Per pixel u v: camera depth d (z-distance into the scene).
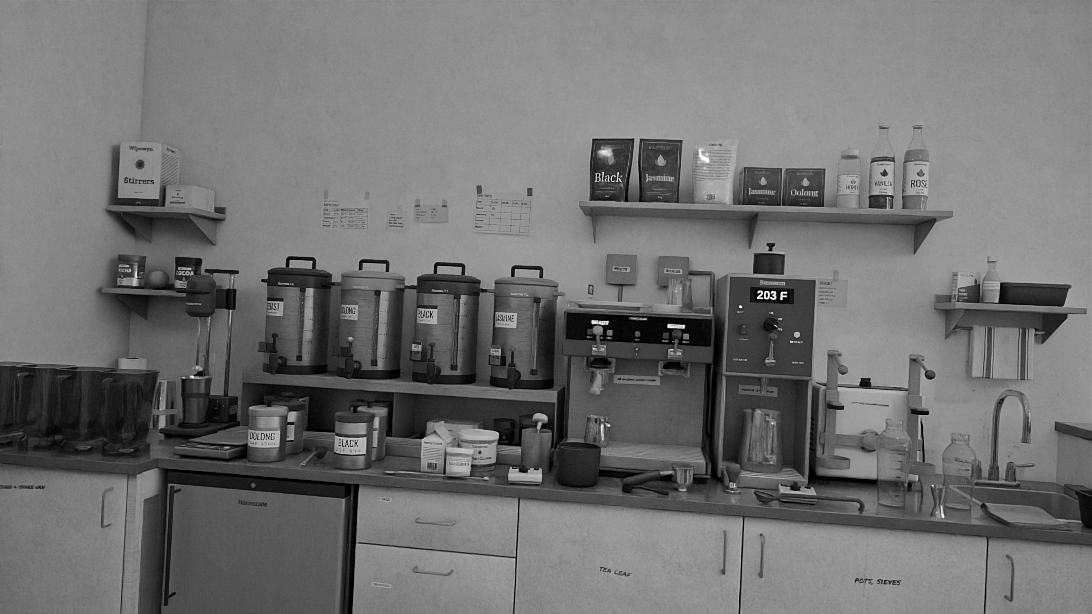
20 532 2.162
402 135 2.799
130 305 2.833
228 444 2.256
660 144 2.546
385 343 2.585
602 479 2.186
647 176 2.521
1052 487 2.384
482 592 2.073
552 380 2.555
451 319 2.524
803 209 2.382
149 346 2.927
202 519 2.179
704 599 1.990
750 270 2.616
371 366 2.562
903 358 2.542
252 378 2.602
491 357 2.514
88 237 2.704
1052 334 2.478
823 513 1.933
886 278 2.553
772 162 2.612
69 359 2.643
